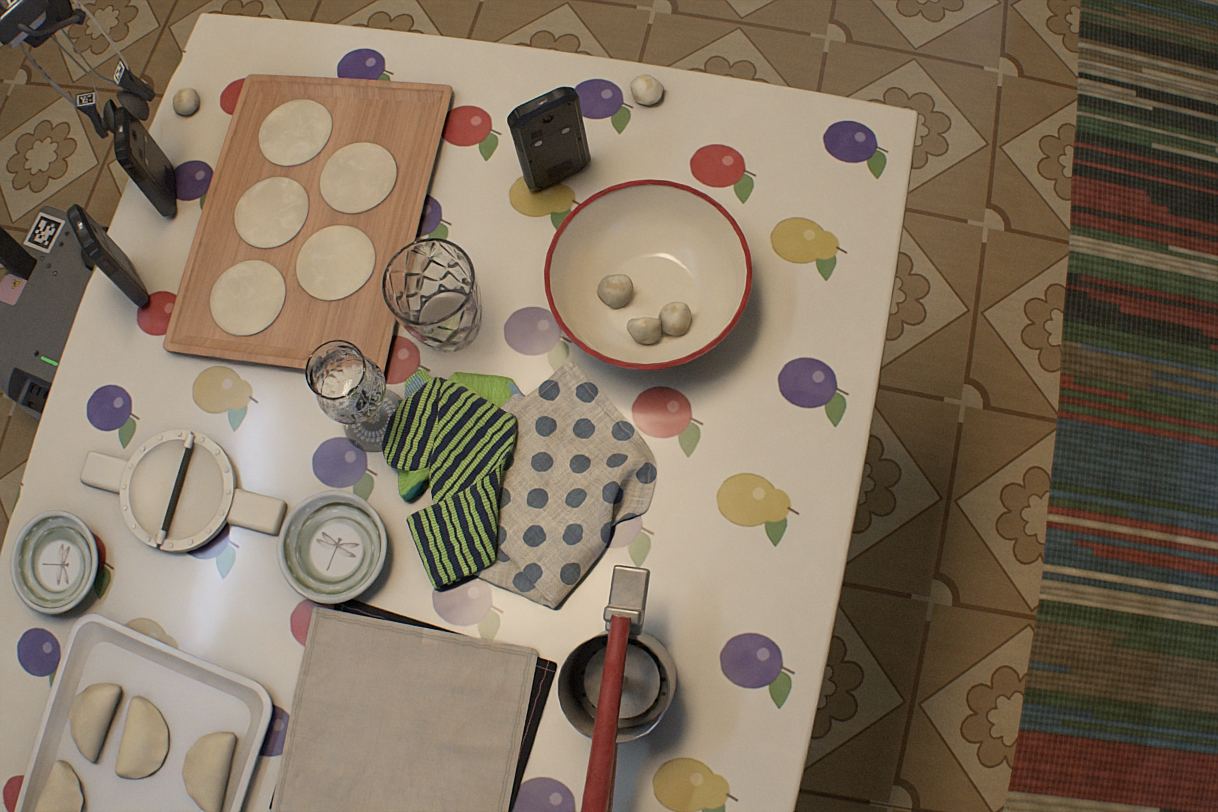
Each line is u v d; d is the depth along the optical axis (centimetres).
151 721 100.6
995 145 200.3
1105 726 167.5
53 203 209.5
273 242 115.8
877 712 171.6
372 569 104.0
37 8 92.3
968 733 169.4
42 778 100.1
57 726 101.7
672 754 98.8
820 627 101.5
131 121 108.9
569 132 109.6
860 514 181.4
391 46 123.5
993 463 182.5
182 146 121.5
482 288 113.7
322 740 100.2
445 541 104.4
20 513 109.3
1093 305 189.3
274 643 103.9
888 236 112.8
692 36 210.9
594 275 112.3
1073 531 177.7
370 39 124.0
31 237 188.9
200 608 105.3
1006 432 183.9
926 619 175.5
